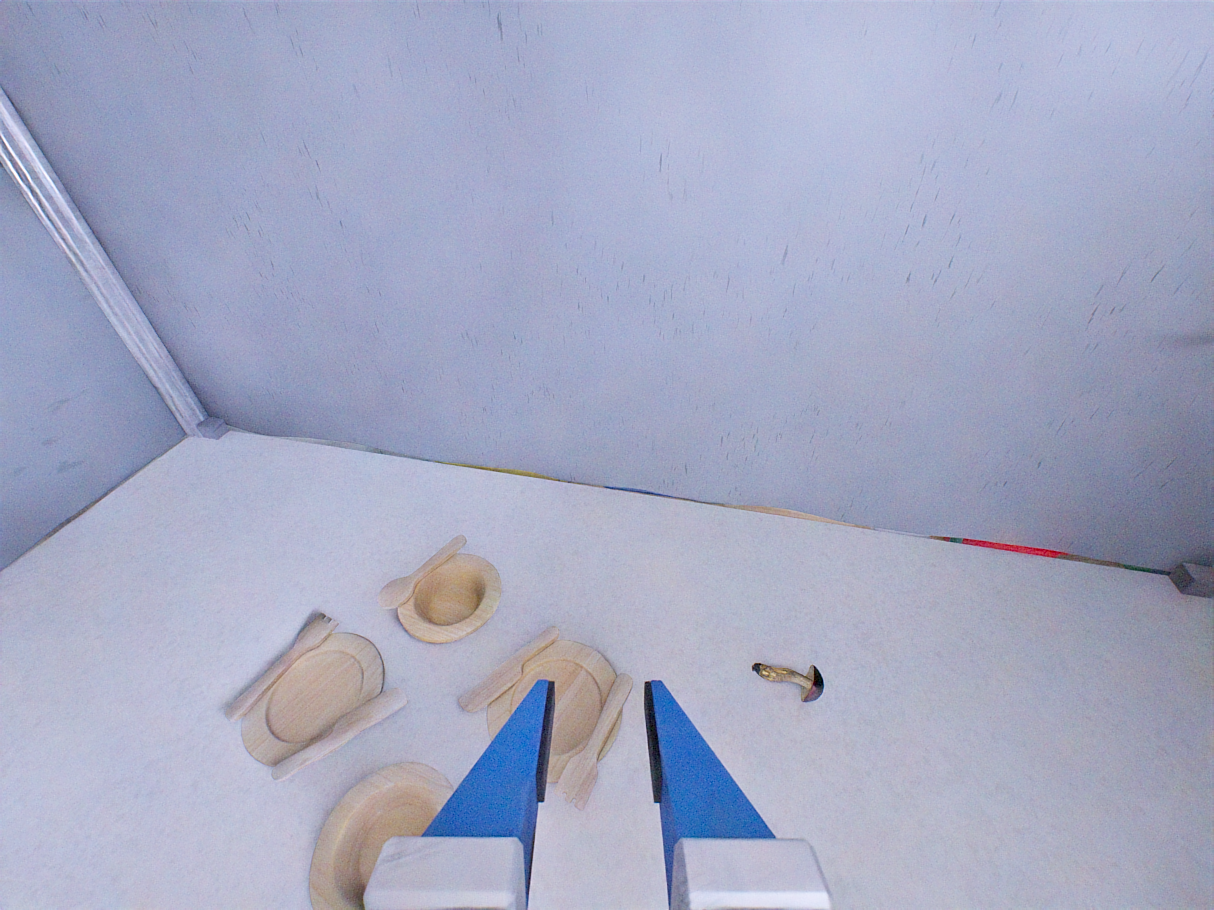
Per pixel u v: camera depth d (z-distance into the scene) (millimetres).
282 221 604
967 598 591
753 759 466
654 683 155
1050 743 471
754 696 510
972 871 402
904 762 462
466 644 559
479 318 622
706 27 403
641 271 539
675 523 689
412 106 489
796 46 397
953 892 392
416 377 699
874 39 386
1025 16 358
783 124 429
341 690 518
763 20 391
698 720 493
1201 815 427
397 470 783
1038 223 428
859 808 435
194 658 553
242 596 613
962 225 443
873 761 463
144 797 452
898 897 391
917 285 483
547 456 740
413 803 433
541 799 129
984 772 454
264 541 679
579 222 517
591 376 631
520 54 441
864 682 518
